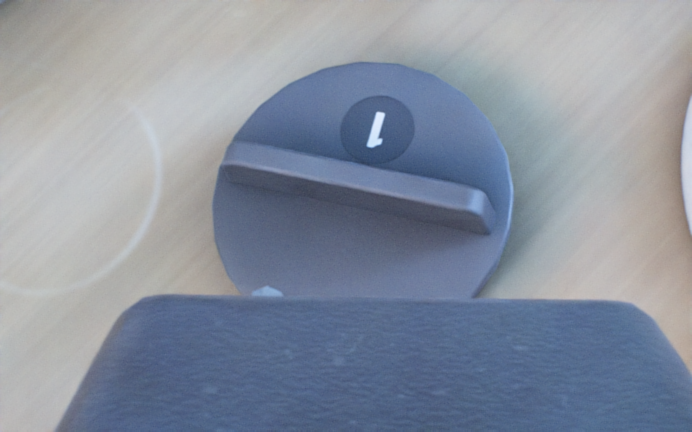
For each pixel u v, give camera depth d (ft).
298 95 0.813
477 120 0.781
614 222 0.782
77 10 0.934
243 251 0.780
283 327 0.181
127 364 0.166
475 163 0.770
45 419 0.813
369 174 0.730
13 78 0.923
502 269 0.787
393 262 0.757
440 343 0.175
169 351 0.171
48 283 0.851
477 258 0.747
